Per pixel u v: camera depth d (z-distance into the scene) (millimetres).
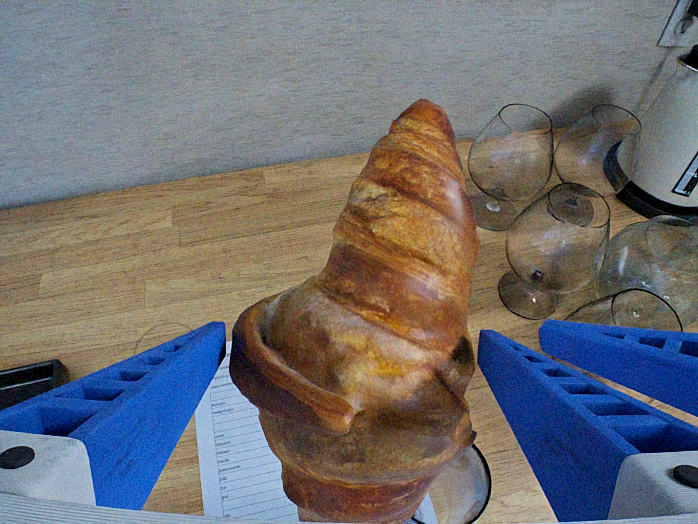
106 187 668
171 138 635
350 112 679
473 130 768
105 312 530
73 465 56
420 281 121
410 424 112
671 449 67
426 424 113
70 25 482
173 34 525
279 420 125
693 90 543
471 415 472
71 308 532
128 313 531
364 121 699
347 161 708
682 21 671
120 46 518
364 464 114
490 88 707
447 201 125
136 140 622
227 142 665
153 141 630
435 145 133
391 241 123
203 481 422
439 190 126
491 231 630
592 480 66
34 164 604
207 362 114
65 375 465
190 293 552
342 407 105
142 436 76
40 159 601
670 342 105
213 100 607
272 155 705
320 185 674
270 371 113
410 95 682
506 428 464
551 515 412
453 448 118
